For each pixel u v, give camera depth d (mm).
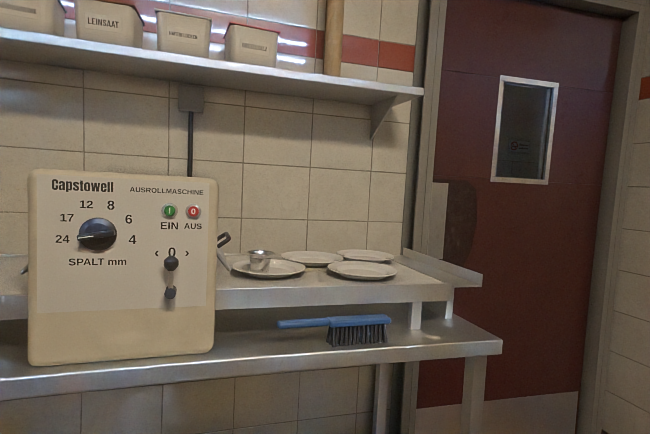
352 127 1601
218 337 997
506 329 1890
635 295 1952
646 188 1917
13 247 1314
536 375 1966
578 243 1963
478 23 1695
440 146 1700
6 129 1279
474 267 1807
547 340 1965
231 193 1491
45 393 785
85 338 818
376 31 1592
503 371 1907
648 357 1895
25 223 1317
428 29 1640
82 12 1141
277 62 1494
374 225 1669
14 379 768
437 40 1580
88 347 821
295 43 1506
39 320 792
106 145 1360
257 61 1286
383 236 1685
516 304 1893
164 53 1158
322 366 944
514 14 1740
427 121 1602
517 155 3347
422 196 1627
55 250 787
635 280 1953
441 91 1677
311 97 1529
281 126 1520
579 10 1832
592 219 1973
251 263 1091
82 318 813
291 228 1569
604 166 1969
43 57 1207
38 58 1222
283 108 1516
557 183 1893
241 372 890
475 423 1125
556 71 1830
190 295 867
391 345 1003
